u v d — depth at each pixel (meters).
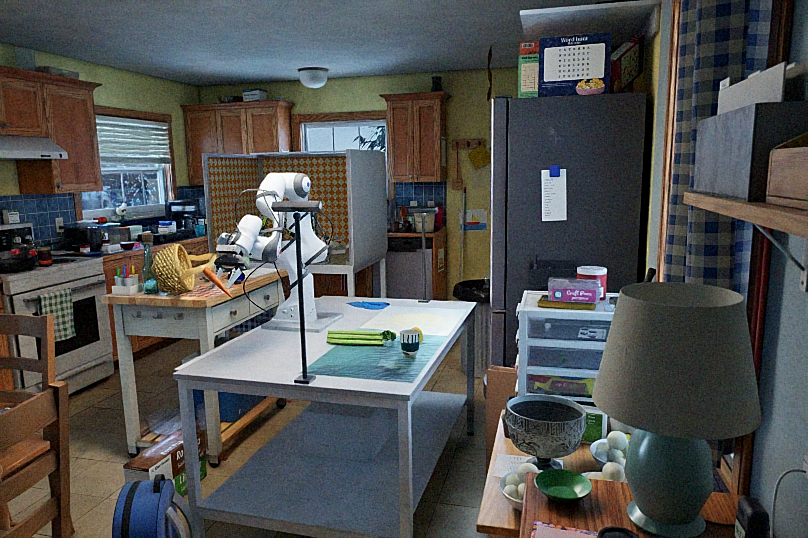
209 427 2.993
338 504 2.277
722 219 1.120
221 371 2.204
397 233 5.526
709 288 1.054
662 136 2.275
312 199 5.572
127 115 5.367
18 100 3.949
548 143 2.605
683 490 0.990
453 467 3.003
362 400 2.003
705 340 0.908
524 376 1.985
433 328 2.737
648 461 1.014
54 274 3.837
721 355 0.910
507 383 2.436
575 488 1.174
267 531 2.499
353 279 4.614
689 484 0.989
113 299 2.963
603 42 2.511
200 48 4.485
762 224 0.656
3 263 3.804
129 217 5.525
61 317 3.800
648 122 2.634
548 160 2.617
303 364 2.068
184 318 2.925
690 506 1.001
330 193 5.515
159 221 5.334
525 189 2.664
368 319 2.928
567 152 2.591
